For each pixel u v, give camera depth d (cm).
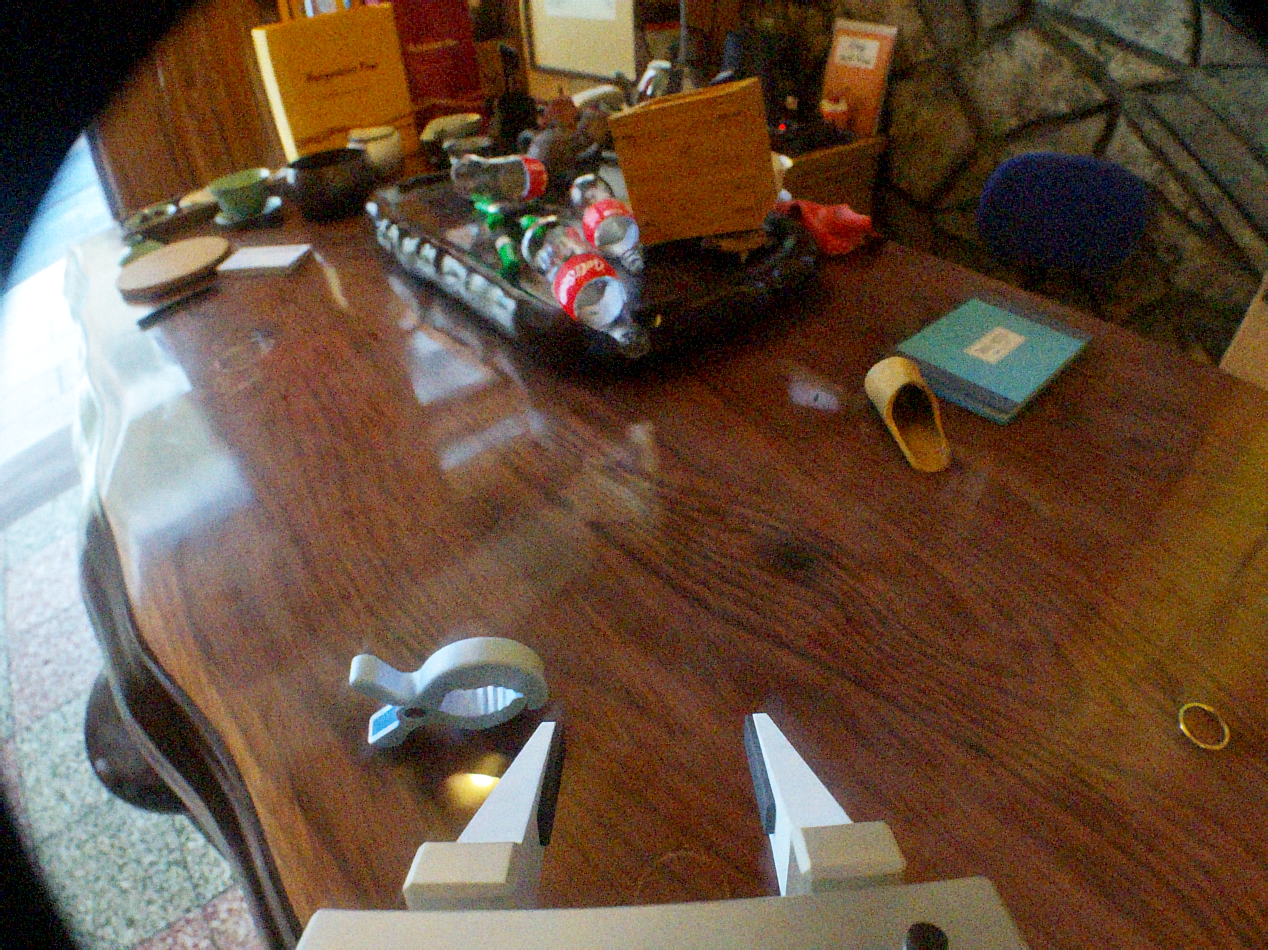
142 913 89.3
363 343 62.4
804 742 33.9
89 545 46.5
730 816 31.1
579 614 39.5
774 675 36.7
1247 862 28.9
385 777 32.0
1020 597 40.9
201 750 34.5
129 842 97.2
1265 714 34.8
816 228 75.4
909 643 38.4
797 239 67.2
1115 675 36.8
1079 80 107.3
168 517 44.9
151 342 63.9
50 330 232.5
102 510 45.6
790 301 69.3
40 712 112.6
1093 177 106.4
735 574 41.9
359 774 32.0
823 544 44.0
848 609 40.1
